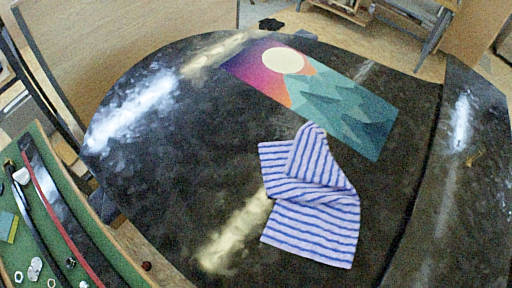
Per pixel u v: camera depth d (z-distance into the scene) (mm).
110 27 1007
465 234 528
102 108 703
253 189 603
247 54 902
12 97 1644
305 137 677
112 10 959
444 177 632
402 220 578
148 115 703
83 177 1163
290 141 686
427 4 3491
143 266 1061
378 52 2407
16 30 1898
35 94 697
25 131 609
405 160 691
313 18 2665
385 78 912
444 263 481
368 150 699
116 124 673
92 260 426
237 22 1828
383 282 458
